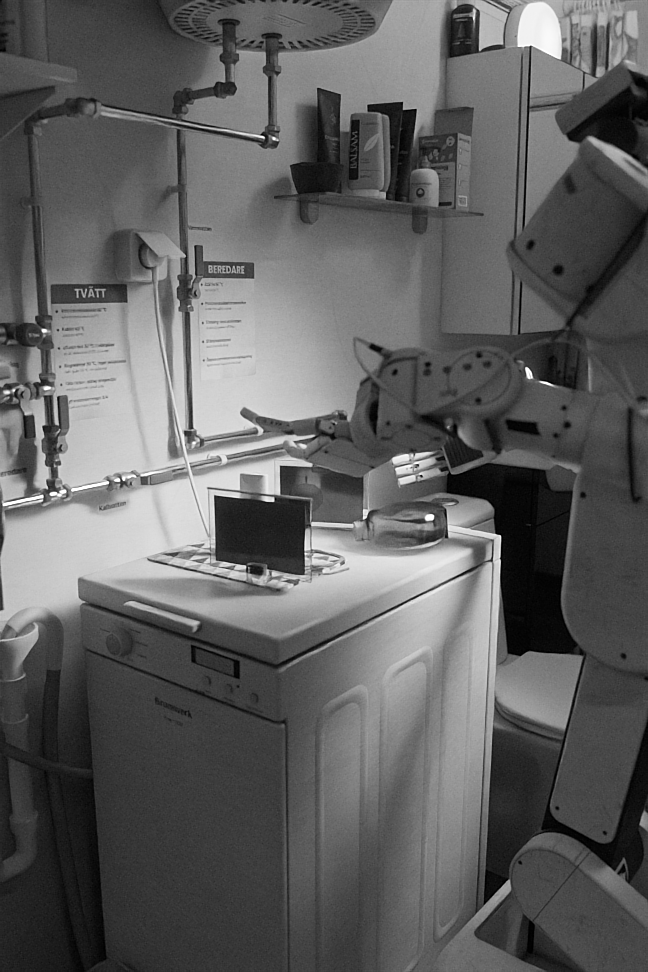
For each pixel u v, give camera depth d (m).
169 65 1.452
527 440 0.927
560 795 1.188
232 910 1.263
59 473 1.393
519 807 1.923
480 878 1.702
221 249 1.603
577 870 1.144
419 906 1.516
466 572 1.500
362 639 1.259
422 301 2.154
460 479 2.331
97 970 1.415
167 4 1.296
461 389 0.924
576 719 1.154
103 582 1.317
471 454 1.493
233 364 1.667
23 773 1.332
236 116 1.587
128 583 1.313
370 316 1.993
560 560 2.375
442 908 1.589
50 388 1.315
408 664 1.368
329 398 1.915
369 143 1.771
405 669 1.366
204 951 1.321
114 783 1.387
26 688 1.315
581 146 0.829
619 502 1.013
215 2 1.261
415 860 1.480
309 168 1.634
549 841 1.180
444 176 1.986
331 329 1.888
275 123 1.457
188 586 1.300
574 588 1.066
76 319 1.378
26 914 1.454
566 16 2.563
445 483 2.362
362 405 1.033
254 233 1.665
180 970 1.369
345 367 1.945
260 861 1.206
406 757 1.407
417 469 1.520
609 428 0.874
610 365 1.046
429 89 2.057
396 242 2.034
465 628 1.503
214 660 1.184
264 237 1.687
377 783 1.347
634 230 0.789
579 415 0.895
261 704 1.145
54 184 1.315
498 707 1.877
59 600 1.426
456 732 1.535
